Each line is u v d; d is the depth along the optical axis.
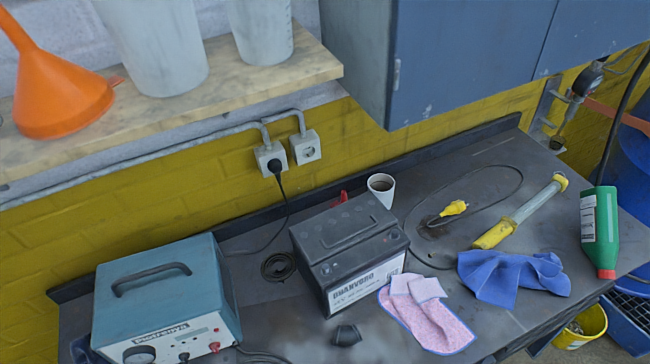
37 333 1.096
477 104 1.231
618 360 1.612
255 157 0.993
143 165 0.875
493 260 0.943
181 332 0.778
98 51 0.677
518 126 1.421
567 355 1.643
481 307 0.923
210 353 0.899
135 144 0.832
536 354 1.625
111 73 0.679
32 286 0.971
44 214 0.849
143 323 0.748
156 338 0.765
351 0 0.651
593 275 0.951
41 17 0.608
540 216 1.092
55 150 0.536
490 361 1.190
